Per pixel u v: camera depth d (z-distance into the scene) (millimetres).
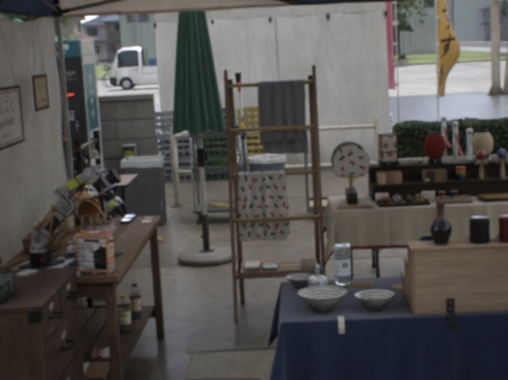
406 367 3565
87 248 4312
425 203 5841
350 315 3603
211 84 7522
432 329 3542
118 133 10044
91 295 4286
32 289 3827
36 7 5870
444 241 3539
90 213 5646
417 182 6101
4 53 5154
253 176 6091
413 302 3551
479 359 3556
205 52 7496
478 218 3524
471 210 5791
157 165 9312
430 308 3554
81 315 5643
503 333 3538
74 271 4131
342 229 5810
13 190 5244
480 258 3521
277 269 6111
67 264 4489
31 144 5682
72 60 8939
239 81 9396
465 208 5790
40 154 5879
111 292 4270
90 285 4279
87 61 9238
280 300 3929
